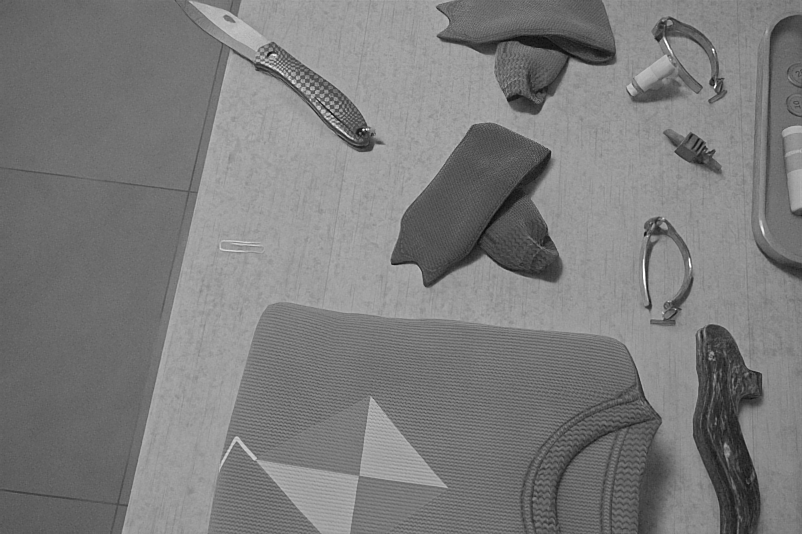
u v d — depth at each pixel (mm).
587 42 564
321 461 403
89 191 1447
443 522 395
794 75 578
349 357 415
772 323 521
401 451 406
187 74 1541
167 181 1462
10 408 1310
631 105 572
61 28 1560
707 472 486
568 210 541
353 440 406
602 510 410
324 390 412
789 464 490
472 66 575
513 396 416
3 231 1412
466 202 515
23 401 1315
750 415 499
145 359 1349
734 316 521
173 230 1431
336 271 517
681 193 550
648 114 570
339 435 407
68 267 1397
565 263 527
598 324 514
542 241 523
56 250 1406
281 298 509
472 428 410
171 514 461
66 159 1466
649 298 512
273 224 525
